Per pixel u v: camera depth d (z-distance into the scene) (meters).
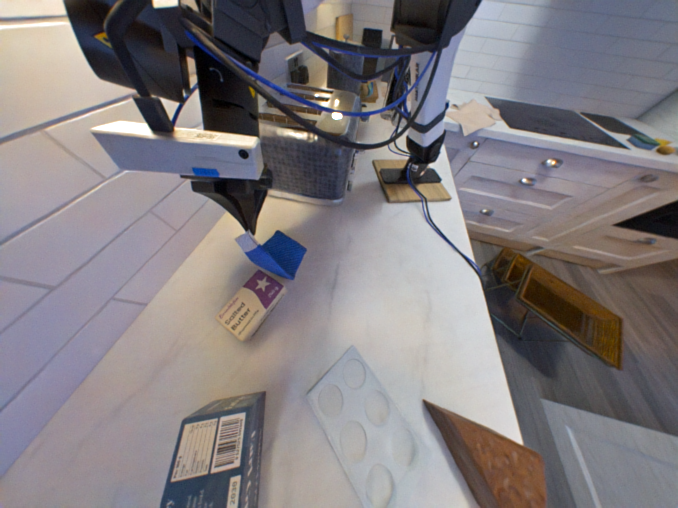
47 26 0.150
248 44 0.135
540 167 0.920
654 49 0.873
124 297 0.256
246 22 0.124
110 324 0.247
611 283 1.405
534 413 0.913
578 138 0.827
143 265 0.272
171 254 0.311
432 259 0.385
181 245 0.325
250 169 0.120
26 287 0.172
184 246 0.332
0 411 0.176
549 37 0.922
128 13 0.077
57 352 0.205
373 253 0.383
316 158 0.331
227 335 0.276
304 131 0.309
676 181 0.822
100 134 0.094
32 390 0.192
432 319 0.312
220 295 0.310
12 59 0.139
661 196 0.888
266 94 0.133
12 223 0.157
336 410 0.235
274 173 0.384
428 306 0.325
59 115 0.166
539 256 1.511
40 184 0.165
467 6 0.190
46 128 0.162
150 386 0.236
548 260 1.493
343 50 0.170
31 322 0.180
